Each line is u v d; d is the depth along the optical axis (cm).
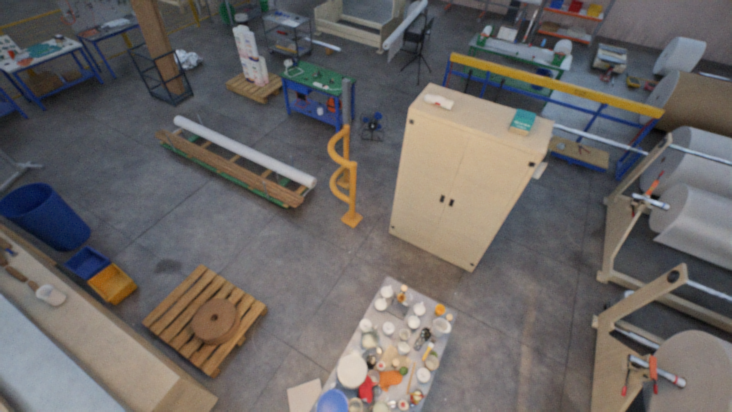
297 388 310.5
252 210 452.9
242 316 356.1
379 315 276.7
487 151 273.8
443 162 306.1
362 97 649.4
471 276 397.0
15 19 835.5
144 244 411.6
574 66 765.9
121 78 666.7
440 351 259.3
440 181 324.4
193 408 262.7
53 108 592.4
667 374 255.5
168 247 409.8
